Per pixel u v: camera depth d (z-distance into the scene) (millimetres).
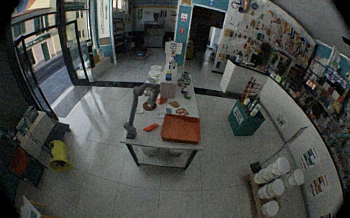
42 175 816
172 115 1186
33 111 1070
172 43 1725
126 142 954
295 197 946
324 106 2074
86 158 1388
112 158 1509
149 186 1303
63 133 1432
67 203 745
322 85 2329
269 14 2367
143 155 1491
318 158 882
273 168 984
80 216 697
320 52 2306
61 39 1705
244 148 1900
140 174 1413
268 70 2610
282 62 3566
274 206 771
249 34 3196
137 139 995
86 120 1952
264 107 2961
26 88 973
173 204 1151
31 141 892
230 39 3480
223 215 1024
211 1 2551
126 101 2546
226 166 1620
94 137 1711
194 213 1067
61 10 1157
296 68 3667
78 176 1129
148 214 1006
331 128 1466
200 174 1509
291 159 1630
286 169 827
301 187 1045
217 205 1146
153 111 1294
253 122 1825
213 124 2306
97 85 2967
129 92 2825
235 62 2715
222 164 1647
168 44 1738
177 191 1295
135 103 869
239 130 1988
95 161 1398
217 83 3786
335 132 1236
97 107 2279
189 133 1113
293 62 3500
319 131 992
